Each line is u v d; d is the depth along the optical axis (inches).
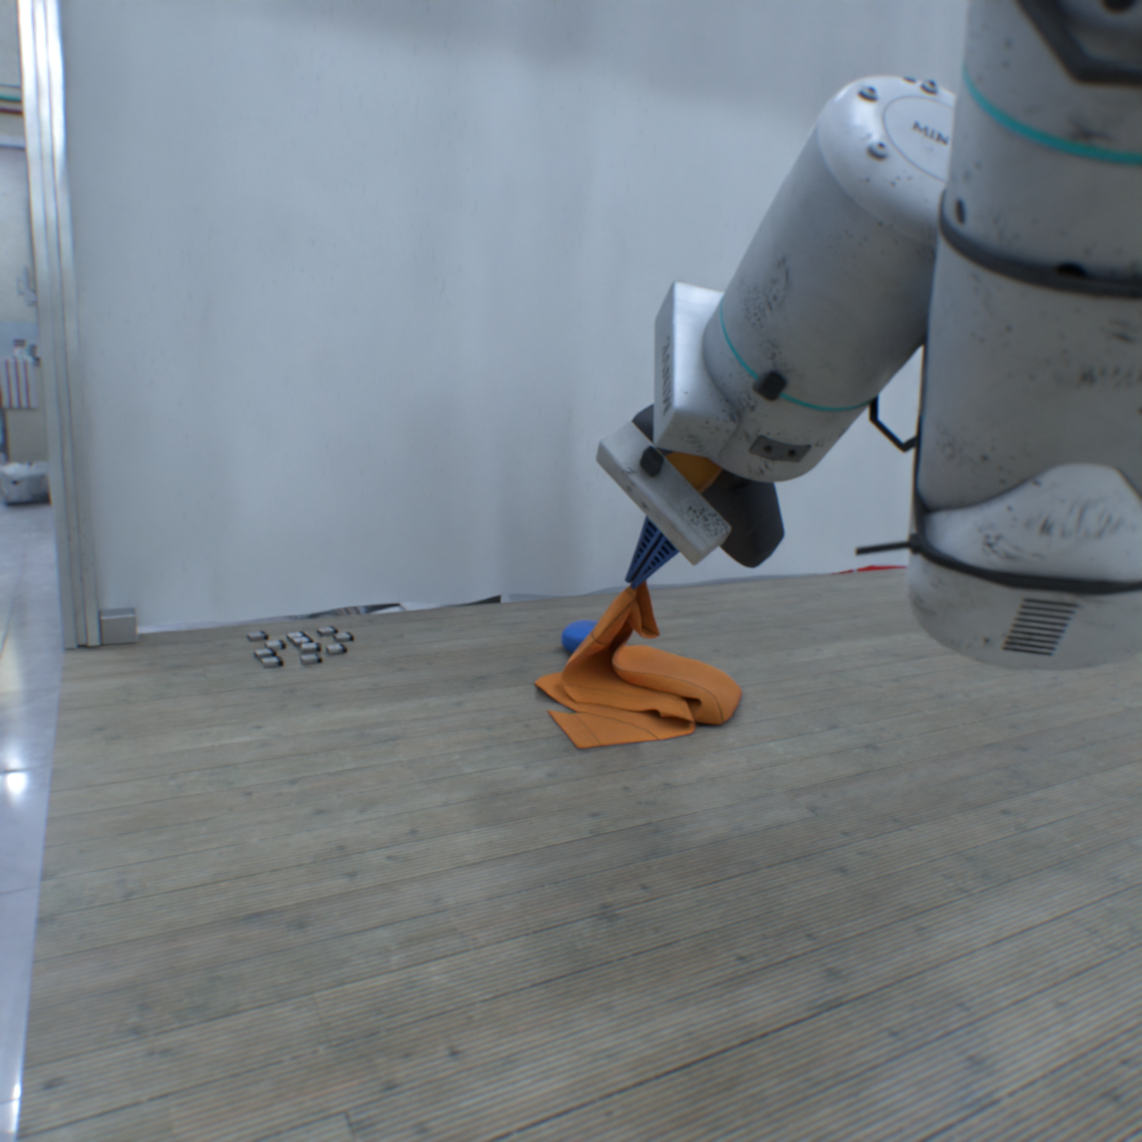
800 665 33.12
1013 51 8.10
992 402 11.16
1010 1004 15.57
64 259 27.82
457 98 34.05
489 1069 13.56
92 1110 12.37
